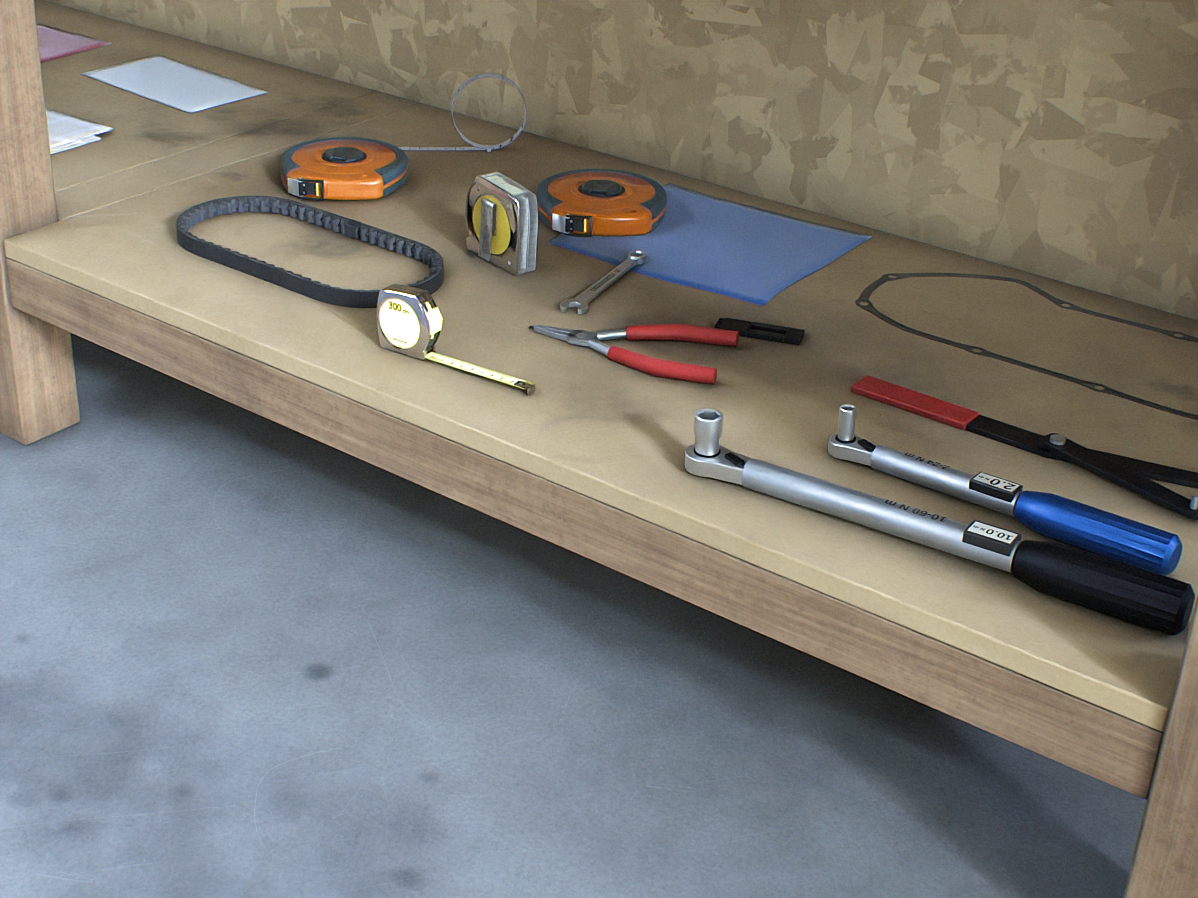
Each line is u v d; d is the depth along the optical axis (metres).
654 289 1.532
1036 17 1.513
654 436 1.282
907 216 1.666
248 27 2.144
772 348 1.430
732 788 1.261
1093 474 1.255
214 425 1.736
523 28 1.874
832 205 1.713
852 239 1.661
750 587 1.168
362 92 2.035
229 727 1.301
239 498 1.608
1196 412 1.354
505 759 1.281
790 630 1.159
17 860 1.161
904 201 1.662
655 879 1.172
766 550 1.147
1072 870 1.194
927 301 1.533
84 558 1.504
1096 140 1.520
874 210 1.686
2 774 1.241
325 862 1.173
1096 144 1.521
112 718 1.305
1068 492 1.229
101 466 1.652
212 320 1.437
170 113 1.937
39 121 1.575
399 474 1.352
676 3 1.741
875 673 1.127
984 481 1.189
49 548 1.517
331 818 1.214
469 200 1.565
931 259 1.625
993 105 1.568
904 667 1.110
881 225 1.687
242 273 1.530
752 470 1.202
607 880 1.169
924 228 1.659
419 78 1.996
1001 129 1.572
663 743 1.305
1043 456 1.276
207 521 1.569
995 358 1.429
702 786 1.262
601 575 1.513
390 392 1.330
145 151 1.817
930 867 1.192
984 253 1.629
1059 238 1.576
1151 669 1.036
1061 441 1.272
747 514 1.184
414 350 1.380
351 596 1.468
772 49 1.691
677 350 1.419
